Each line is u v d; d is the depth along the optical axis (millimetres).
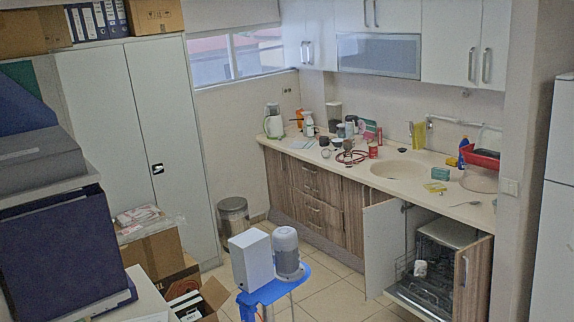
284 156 4111
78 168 1198
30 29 2237
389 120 3760
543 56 1987
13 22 2189
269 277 2555
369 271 2988
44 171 1153
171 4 3130
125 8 3069
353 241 3572
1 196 1111
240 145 4265
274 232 2533
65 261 1227
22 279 1175
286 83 4400
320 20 3734
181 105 3360
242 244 2416
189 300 3034
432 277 2967
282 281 2540
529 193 2208
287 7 4063
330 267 3717
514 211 2217
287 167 4099
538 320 2297
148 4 3045
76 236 1229
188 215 3606
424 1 2851
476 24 2602
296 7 3954
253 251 2431
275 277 2578
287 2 4043
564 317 2175
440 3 2760
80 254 1246
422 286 2898
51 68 2294
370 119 3948
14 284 1167
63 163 1174
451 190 2863
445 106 3258
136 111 3182
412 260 3168
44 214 1169
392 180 3097
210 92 3965
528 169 2146
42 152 1175
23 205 1208
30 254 1172
